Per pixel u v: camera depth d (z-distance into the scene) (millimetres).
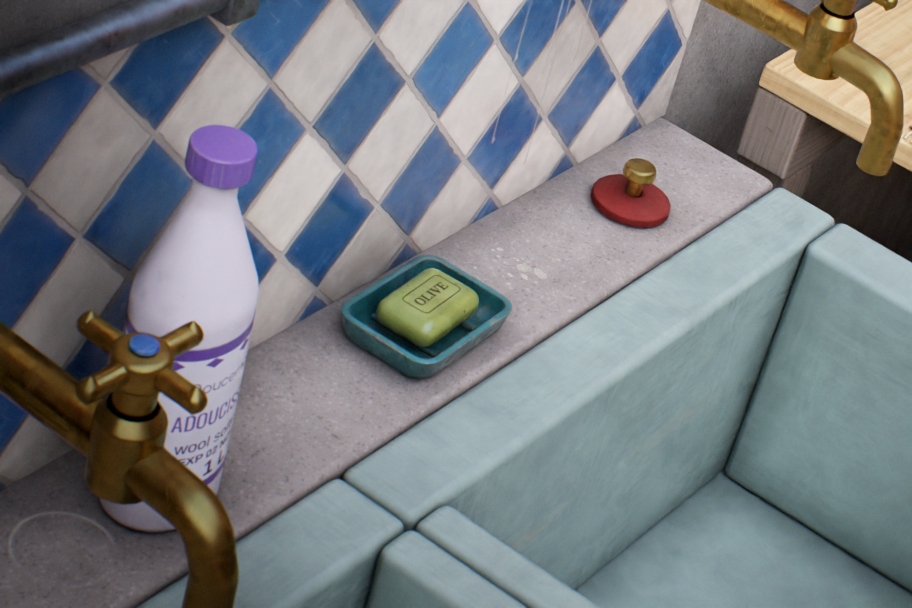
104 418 982
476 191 1664
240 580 1308
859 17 2011
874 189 2560
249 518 1356
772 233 1787
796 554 1845
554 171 1764
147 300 1242
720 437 1854
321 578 1330
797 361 1826
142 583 1283
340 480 1408
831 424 1827
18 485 1320
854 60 1501
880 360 1783
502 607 1350
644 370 1618
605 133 1811
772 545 1847
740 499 1886
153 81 1248
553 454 1546
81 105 1201
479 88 1588
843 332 1794
